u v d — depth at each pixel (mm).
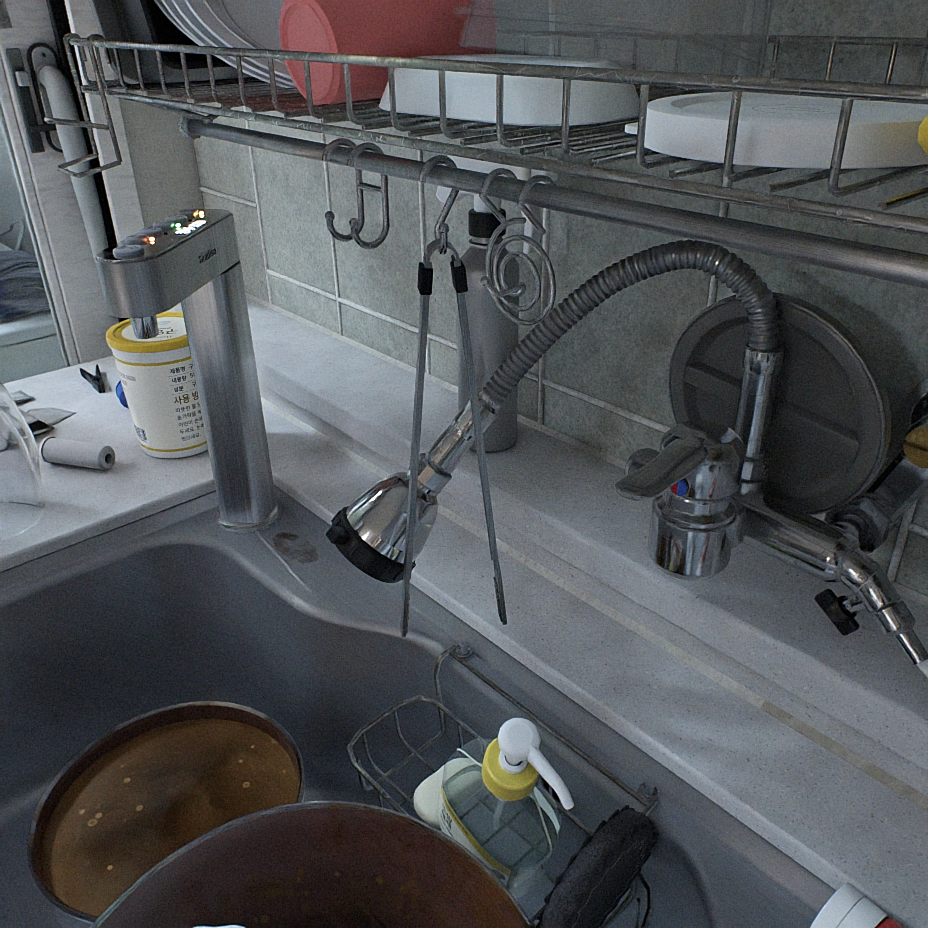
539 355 525
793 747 520
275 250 1036
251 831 519
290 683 749
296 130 912
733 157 257
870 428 463
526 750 456
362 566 543
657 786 520
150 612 799
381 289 891
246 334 720
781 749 519
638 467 560
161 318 863
